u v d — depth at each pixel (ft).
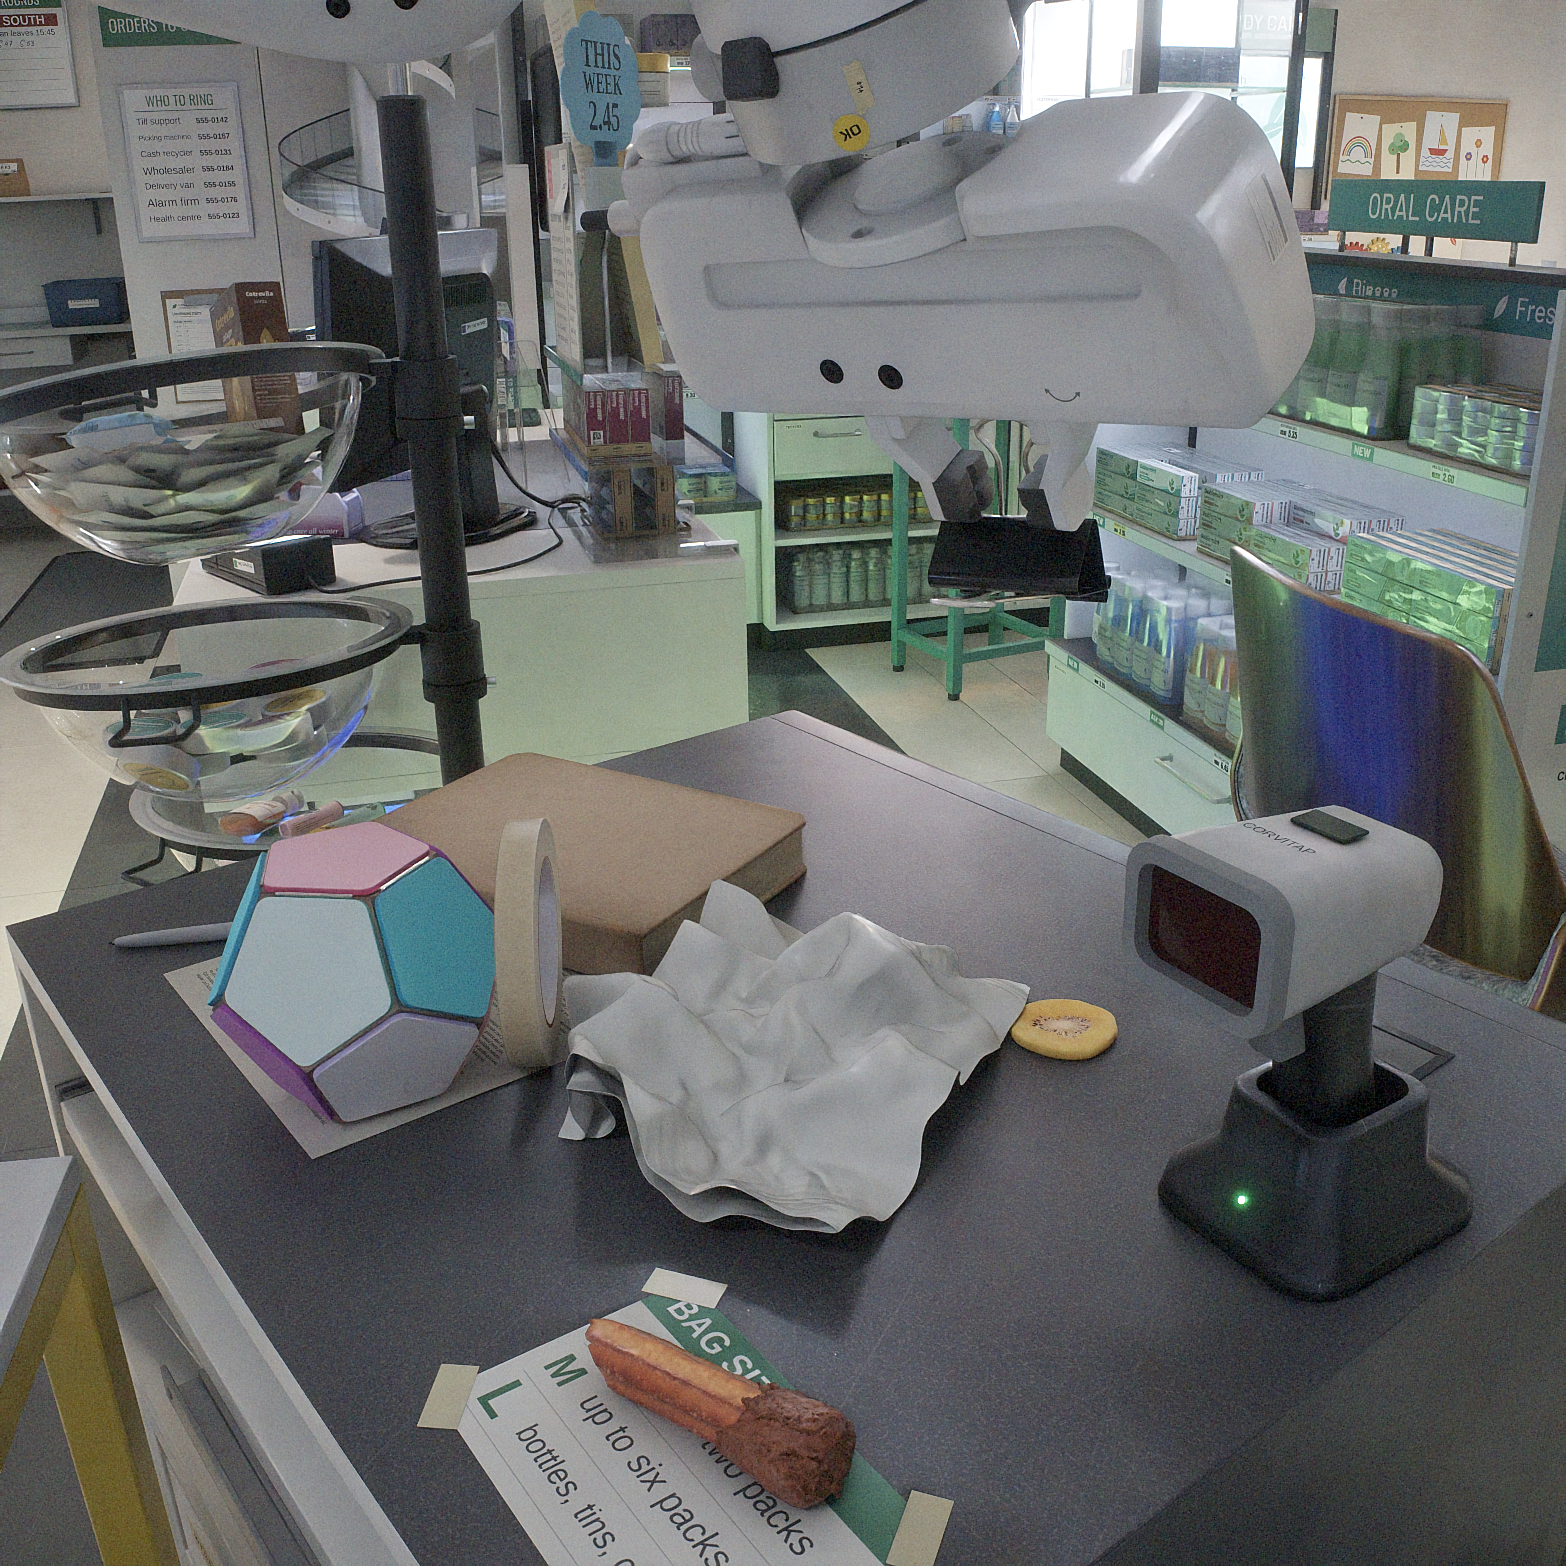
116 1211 2.624
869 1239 1.954
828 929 2.399
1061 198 1.154
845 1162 2.089
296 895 2.083
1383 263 8.987
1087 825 11.300
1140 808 10.816
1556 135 26.221
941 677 14.651
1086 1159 2.105
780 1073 2.211
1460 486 7.478
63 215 20.778
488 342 6.037
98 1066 2.358
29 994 2.823
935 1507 1.547
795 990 2.284
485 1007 2.185
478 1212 2.016
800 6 1.122
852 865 3.016
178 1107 2.251
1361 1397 1.787
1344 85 24.893
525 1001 2.144
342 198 13.409
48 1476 5.649
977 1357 1.752
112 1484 2.522
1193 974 1.715
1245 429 10.927
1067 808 11.606
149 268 14.217
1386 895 1.671
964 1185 2.056
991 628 15.216
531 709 5.406
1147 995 2.522
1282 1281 1.826
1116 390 1.296
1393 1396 1.856
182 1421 2.206
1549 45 25.563
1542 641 7.201
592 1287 1.875
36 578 19.064
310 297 14.541
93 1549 5.334
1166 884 1.720
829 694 14.223
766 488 14.804
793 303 1.448
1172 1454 1.608
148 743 3.493
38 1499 5.544
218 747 4.043
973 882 2.935
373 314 5.298
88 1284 2.380
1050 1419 1.659
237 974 2.075
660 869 2.742
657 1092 2.160
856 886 2.927
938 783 3.412
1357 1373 1.755
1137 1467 1.592
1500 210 8.255
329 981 2.062
